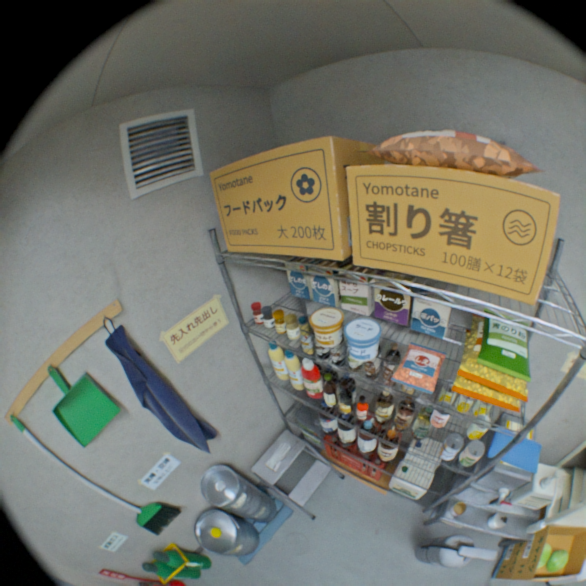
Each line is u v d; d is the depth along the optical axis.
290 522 1.347
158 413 0.704
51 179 0.183
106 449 0.546
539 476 0.747
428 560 0.810
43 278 0.283
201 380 0.949
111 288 0.523
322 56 0.424
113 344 0.514
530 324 0.712
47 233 0.252
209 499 0.931
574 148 0.261
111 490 0.536
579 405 0.669
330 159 0.436
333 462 1.733
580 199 0.353
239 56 0.324
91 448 0.482
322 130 0.727
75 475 0.359
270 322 0.980
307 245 0.619
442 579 0.822
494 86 0.300
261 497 1.197
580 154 0.257
